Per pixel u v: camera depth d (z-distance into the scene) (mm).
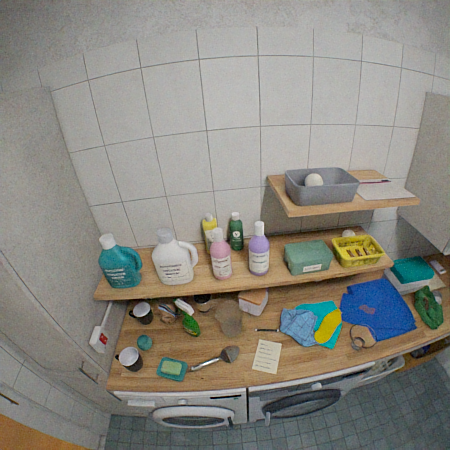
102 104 705
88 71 634
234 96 735
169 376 854
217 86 712
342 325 992
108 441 1178
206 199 955
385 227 1118
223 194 948
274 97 743
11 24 473
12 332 657
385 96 740
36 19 492
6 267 465
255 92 731
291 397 934
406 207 981
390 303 1022
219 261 809
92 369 799
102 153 805
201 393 836
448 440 853
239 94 732
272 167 895
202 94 724
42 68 594
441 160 725
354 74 696
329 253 834
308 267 837
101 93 683
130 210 956
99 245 988
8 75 580
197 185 916
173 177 889
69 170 790
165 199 940
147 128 773
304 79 709
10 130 483
